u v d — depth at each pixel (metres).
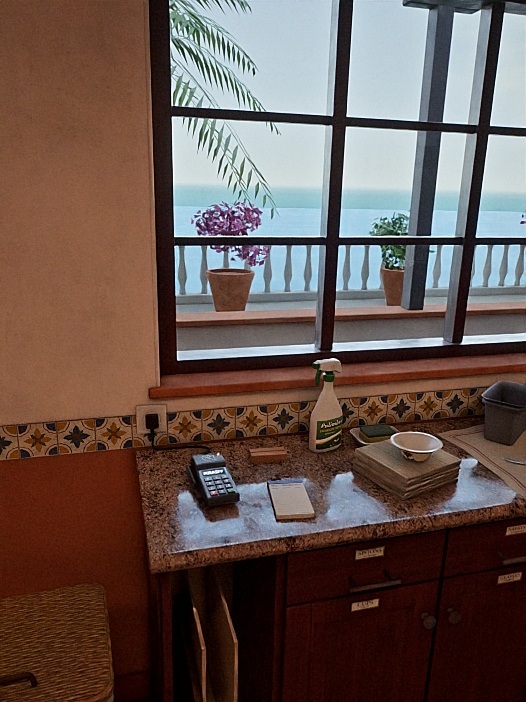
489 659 1.539
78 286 1.460
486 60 1.723
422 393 1.837
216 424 1.669
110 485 1.636
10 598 1.399
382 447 1.527
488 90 1.751
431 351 1.936
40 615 1.343
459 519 1.331
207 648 1.834
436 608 1.445
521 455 1.633
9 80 1.294
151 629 1.705
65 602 1.387
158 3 1.427
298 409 1.730
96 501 1.638
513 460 1.589
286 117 1.623
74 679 1.172
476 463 1.579
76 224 1.417
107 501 1.648
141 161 1.417
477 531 1.393
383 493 1.410
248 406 1.681
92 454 1.596
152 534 1.221
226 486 1.338
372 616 1.388
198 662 1.430
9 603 1.380
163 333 1.667
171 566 1.153
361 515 1.312
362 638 1.391
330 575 1.307
